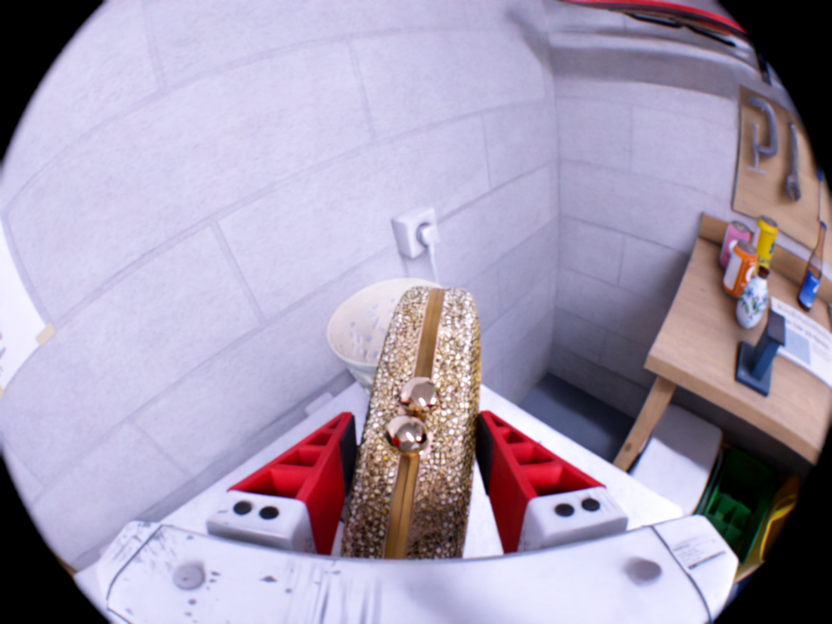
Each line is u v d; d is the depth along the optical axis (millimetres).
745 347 412
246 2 314
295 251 542
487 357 1096
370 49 472
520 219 936
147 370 431
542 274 1150
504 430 107
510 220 905
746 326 445
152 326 419
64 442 334
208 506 446
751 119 413
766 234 463
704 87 486
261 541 55
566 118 861
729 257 558
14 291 231
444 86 598
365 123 530
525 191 905
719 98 469
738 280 488
